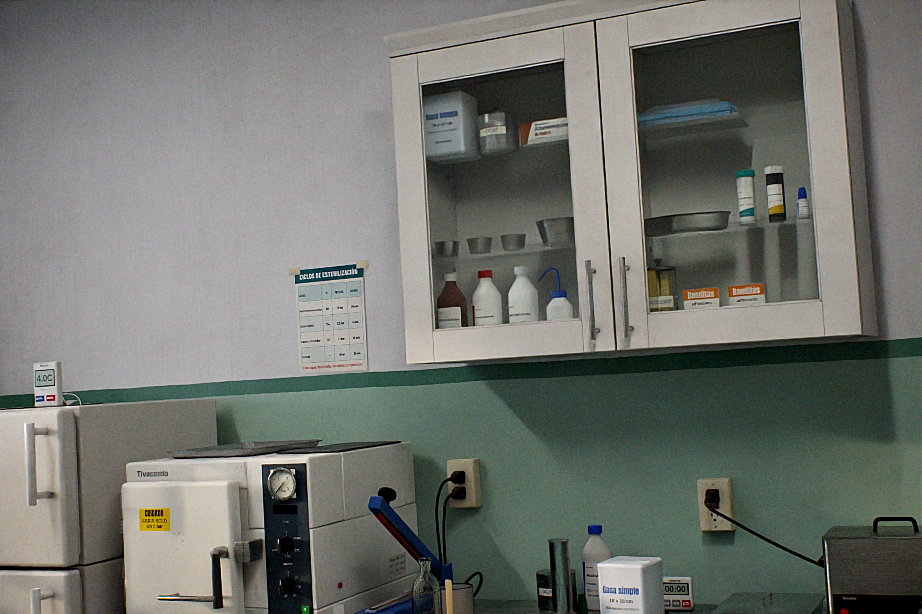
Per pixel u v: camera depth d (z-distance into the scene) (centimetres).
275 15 332.6
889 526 250.0
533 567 296.1
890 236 264.3
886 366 263.7
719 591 277.2
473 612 265.3
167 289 344.9
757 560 273.9
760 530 273.8
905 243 263.0
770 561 272.6
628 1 256.0
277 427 328.1
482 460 302.7
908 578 233.8
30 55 369.3
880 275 264.9
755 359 275.5
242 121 336.2
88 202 358.0
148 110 349.8
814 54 240.8
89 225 357.6
